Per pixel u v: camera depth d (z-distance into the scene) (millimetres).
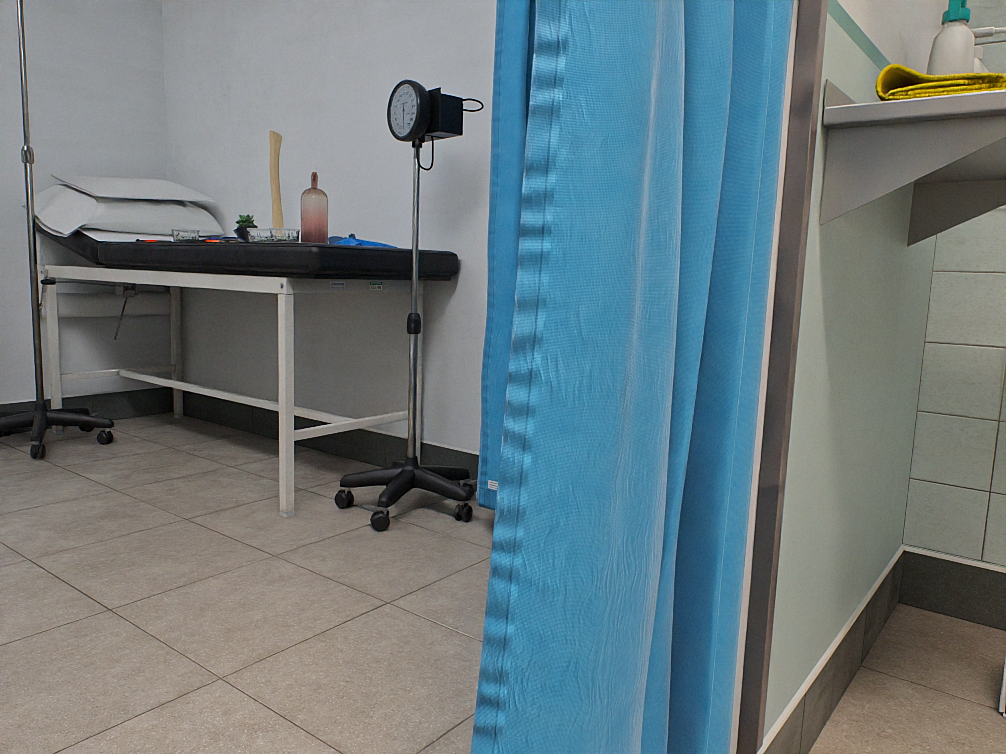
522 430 644
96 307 3104
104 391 3266
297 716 1186
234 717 1178
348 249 1996
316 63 2706
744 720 928
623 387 636
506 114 1797
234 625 1476
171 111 3308
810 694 1100
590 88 593
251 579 1693
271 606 1563
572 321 620
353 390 2740
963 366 1571
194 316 3341
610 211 603
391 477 2185
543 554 650
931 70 1126
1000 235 1512
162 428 3177
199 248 2220
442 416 2483
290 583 1679
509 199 1807
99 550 1831
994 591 1567
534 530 650
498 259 1842
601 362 622
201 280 2264
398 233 2532
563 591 651
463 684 1293
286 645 1405
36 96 2935
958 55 1104
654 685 803
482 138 2282
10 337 2955
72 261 3074
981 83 779
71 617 1486
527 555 654
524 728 672
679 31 641
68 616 1490
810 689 1097
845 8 883
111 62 3140
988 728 1216
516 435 647
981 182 1255
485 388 1899
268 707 1209
